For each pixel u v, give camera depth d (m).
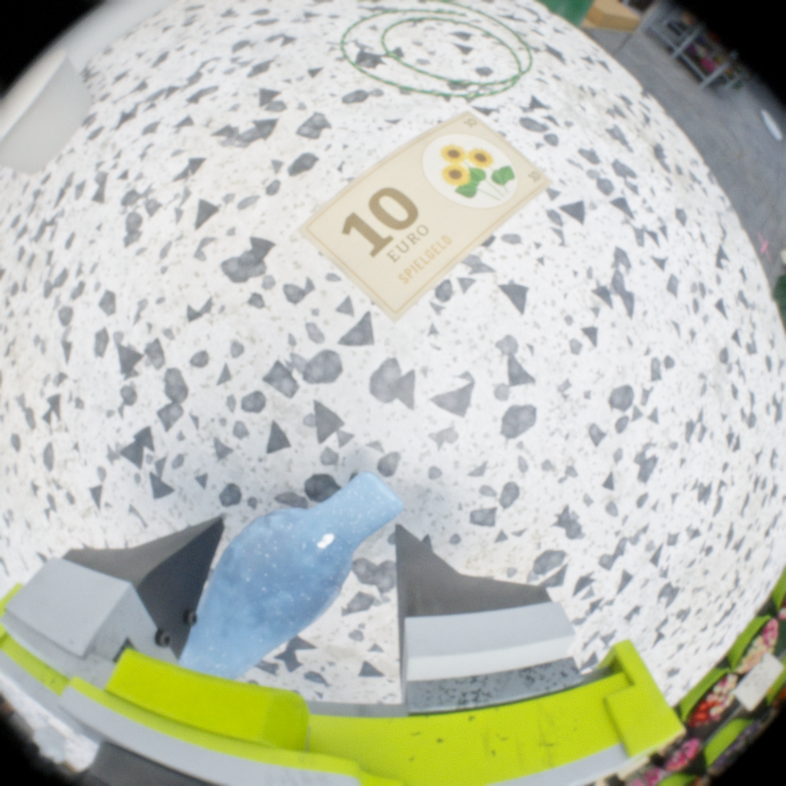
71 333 0.142
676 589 0.169
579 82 0.150
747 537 0.174
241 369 0.149
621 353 0.158
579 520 0.161
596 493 0.161
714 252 0.160
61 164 0.133
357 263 0.149
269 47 0.139
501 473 0.157
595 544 0.162
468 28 0.144
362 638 0.158
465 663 0.057
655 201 0.156
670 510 0.165
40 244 0.136
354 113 0.145
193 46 0.134
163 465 0.149
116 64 0.127
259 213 0.146
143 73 0.132
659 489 0.163
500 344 0.155
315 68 0.142
